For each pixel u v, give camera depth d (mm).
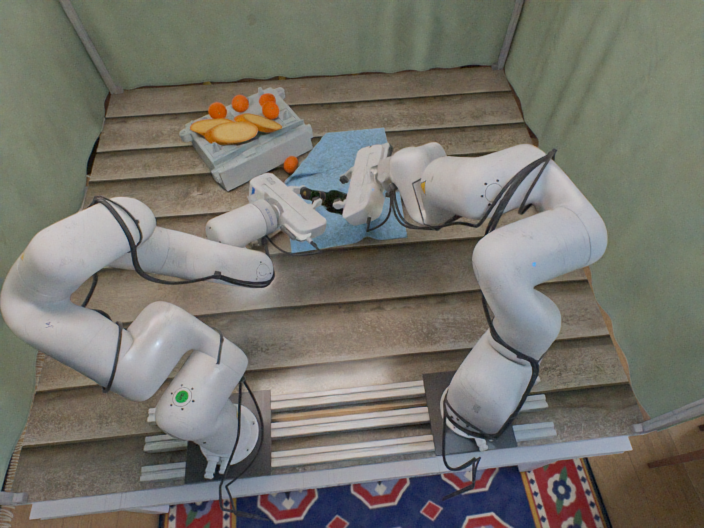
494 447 994
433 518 1655
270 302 1206
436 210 772
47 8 1293
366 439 1035
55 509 963
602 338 1161
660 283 989
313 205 1041
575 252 558
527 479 1722
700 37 826
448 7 1504
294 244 1293
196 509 1664
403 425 1047
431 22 1529
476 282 1240
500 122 1553
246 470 921
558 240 553
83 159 1427
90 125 1464
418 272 1255
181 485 985
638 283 1060
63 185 1281
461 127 1539
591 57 1161
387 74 1675
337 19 1494
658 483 1727
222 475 962
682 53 869
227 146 1365
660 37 930
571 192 586
